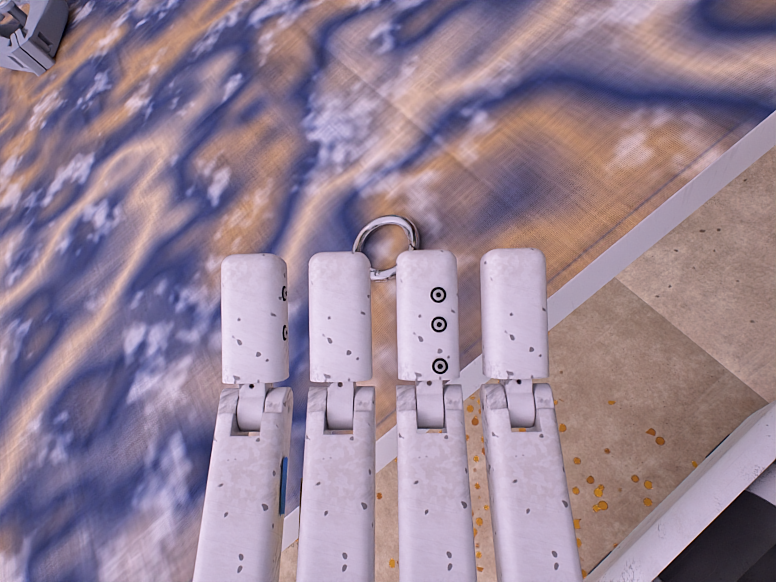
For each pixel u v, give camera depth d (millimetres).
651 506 737
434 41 267
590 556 744
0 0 506
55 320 311
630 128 198
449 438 99
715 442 735
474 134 230
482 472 854
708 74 193
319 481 96
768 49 187
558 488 95
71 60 467
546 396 104
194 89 352
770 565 379
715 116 185
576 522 767
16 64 482
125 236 316
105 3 488
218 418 103
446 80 252
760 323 771
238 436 101
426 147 239
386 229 230
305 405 210
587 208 192
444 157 232
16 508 258
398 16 288
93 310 299
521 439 99
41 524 246
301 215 257
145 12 440
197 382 241
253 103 315
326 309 104
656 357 812
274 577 94
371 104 268
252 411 104
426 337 103
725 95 187
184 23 400
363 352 104
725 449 461
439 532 92
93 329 291
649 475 753
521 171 211
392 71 272
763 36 190
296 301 235
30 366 303
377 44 286
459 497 94
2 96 504
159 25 418
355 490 95
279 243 255
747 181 863
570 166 202
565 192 199
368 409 104
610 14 225
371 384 201
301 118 289
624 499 754
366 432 101
